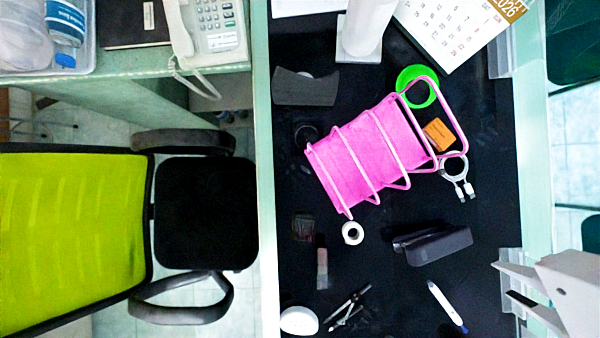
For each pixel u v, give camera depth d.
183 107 0.836
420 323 0.468
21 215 0.481
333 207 0.479
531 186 0.470
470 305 0.464
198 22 0.478
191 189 0.810
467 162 0.458
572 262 0.175
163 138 0.608
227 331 1.239
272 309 0.489
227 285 0.748
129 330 1.263
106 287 0.616
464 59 0.420
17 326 0.458
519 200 0.463
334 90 0.431
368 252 0.474
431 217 0.470
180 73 0.531
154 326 1.257
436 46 0.442
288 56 0.487
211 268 0.808
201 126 1.109
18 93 1.246
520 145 0.472
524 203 0.470
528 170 0.471
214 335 1.242
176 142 0.609
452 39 0.414
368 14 0.349
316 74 0.484
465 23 0.384
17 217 0.475
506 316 0.461
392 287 0.471
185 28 0.481
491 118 0.468
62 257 0.546
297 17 0.488
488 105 0.468
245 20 0.513
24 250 0.487
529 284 0.218
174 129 0.610
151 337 1.257
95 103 0.741
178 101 0.805
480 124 0.468
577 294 0.164
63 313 0.527
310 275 0.479
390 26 0.479
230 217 0.802
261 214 0.493
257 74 0.498
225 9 0.472
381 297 0.472
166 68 0.519
